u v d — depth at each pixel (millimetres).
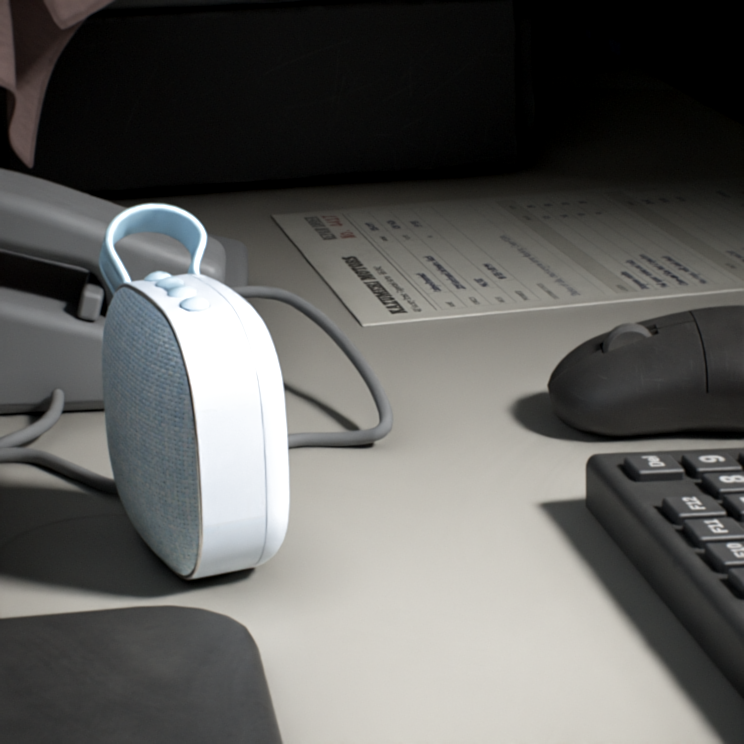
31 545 670
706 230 1036
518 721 542
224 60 1128
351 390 813
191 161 1142
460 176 1179
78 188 1136
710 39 6103
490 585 628
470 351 857
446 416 779
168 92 1129
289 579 637
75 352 788
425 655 582
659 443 743
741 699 549
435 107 1153
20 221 782
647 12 7768
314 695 561
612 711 546
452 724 542
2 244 786
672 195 1112
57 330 785
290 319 911
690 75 6104
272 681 570
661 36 6132
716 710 544
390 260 999
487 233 1044
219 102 1135
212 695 533
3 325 783
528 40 1165
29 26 996
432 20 1139
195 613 583
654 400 736
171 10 1131
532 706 550
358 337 882
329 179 1183
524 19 1161
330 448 750
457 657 581
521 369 832
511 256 999
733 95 2899
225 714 523
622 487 647
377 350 863
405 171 1162
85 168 1134
